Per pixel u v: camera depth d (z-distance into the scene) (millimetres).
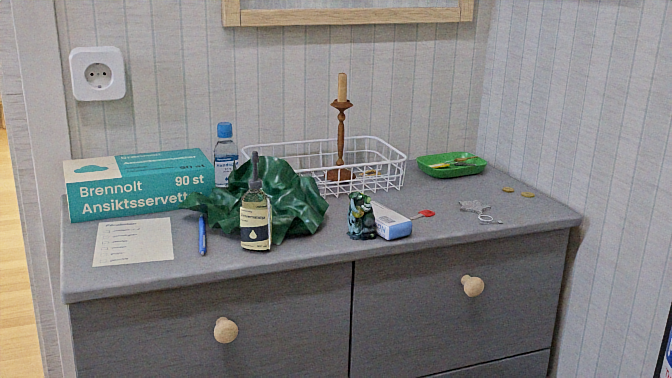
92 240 956
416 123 1339
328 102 1254
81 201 1005
